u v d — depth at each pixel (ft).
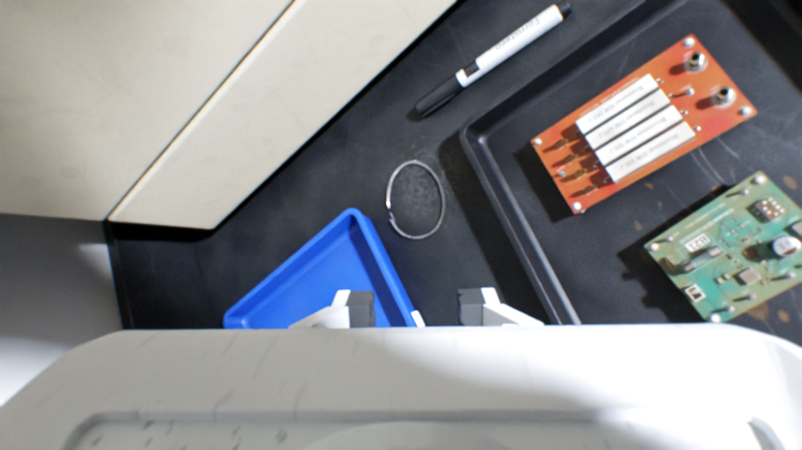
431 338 0.407
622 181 0.908
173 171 1.241
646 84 0.870
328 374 0.361
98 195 1.196
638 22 0.951
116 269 1.507
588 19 1.032
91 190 1.169
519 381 0.344
